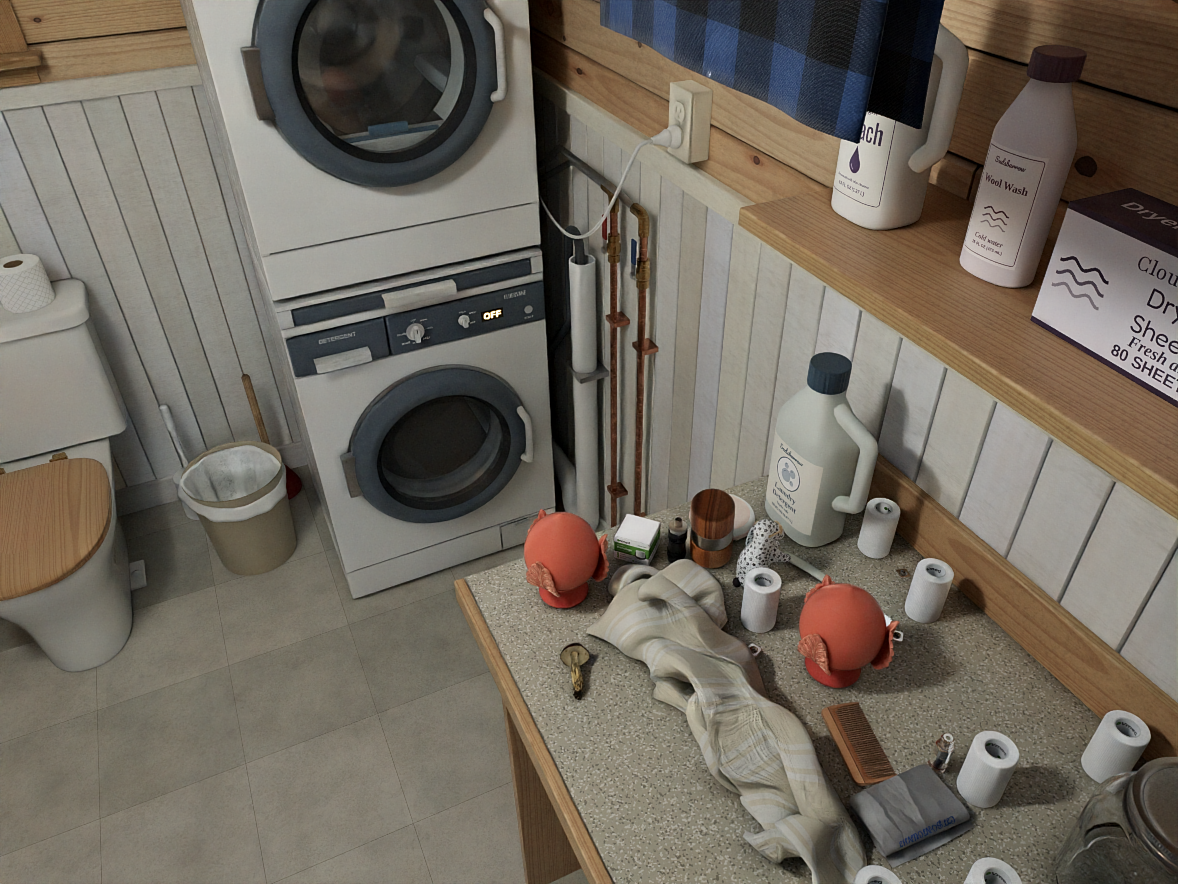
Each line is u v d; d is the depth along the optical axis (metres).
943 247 0.890
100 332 2.344
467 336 2.039
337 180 1.716
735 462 1.667
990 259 0.815
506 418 2.176
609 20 0.692
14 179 2.066
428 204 1.823
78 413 2.233
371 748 2.011
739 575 1.154
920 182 0.901
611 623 1.058
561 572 1.077
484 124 1.742
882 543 1.187
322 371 1.899
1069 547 0.993
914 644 1.088
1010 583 1.068
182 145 2.179
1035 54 0.719
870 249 0.890
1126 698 0.956
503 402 2.136
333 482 2.110
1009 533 1.072
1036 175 0.752
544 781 0.971
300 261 1.776
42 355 2.113
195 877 1.782
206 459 2.411
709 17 0.571
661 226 1.676
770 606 1.076
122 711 2.102
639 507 2.111
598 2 1.676
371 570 2.322
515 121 1.804
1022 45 0.874
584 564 1.083
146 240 2.266
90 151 2.101
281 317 1.823
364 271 1.847
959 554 1.138
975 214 0.818
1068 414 0.660
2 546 1.931
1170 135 0.767
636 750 0.977
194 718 2.083
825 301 1.277
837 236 0.915
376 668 2.190
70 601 1.979
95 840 1.848
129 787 1.943
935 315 0.782
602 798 0.933
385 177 1.705
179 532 2.596
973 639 1.093
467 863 1.796
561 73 1.902
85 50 1.986
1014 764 0.874
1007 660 1.066
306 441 2.265
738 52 0.555
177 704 2.115
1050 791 0.930
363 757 1.993
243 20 1.498
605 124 1.739
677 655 0.965
